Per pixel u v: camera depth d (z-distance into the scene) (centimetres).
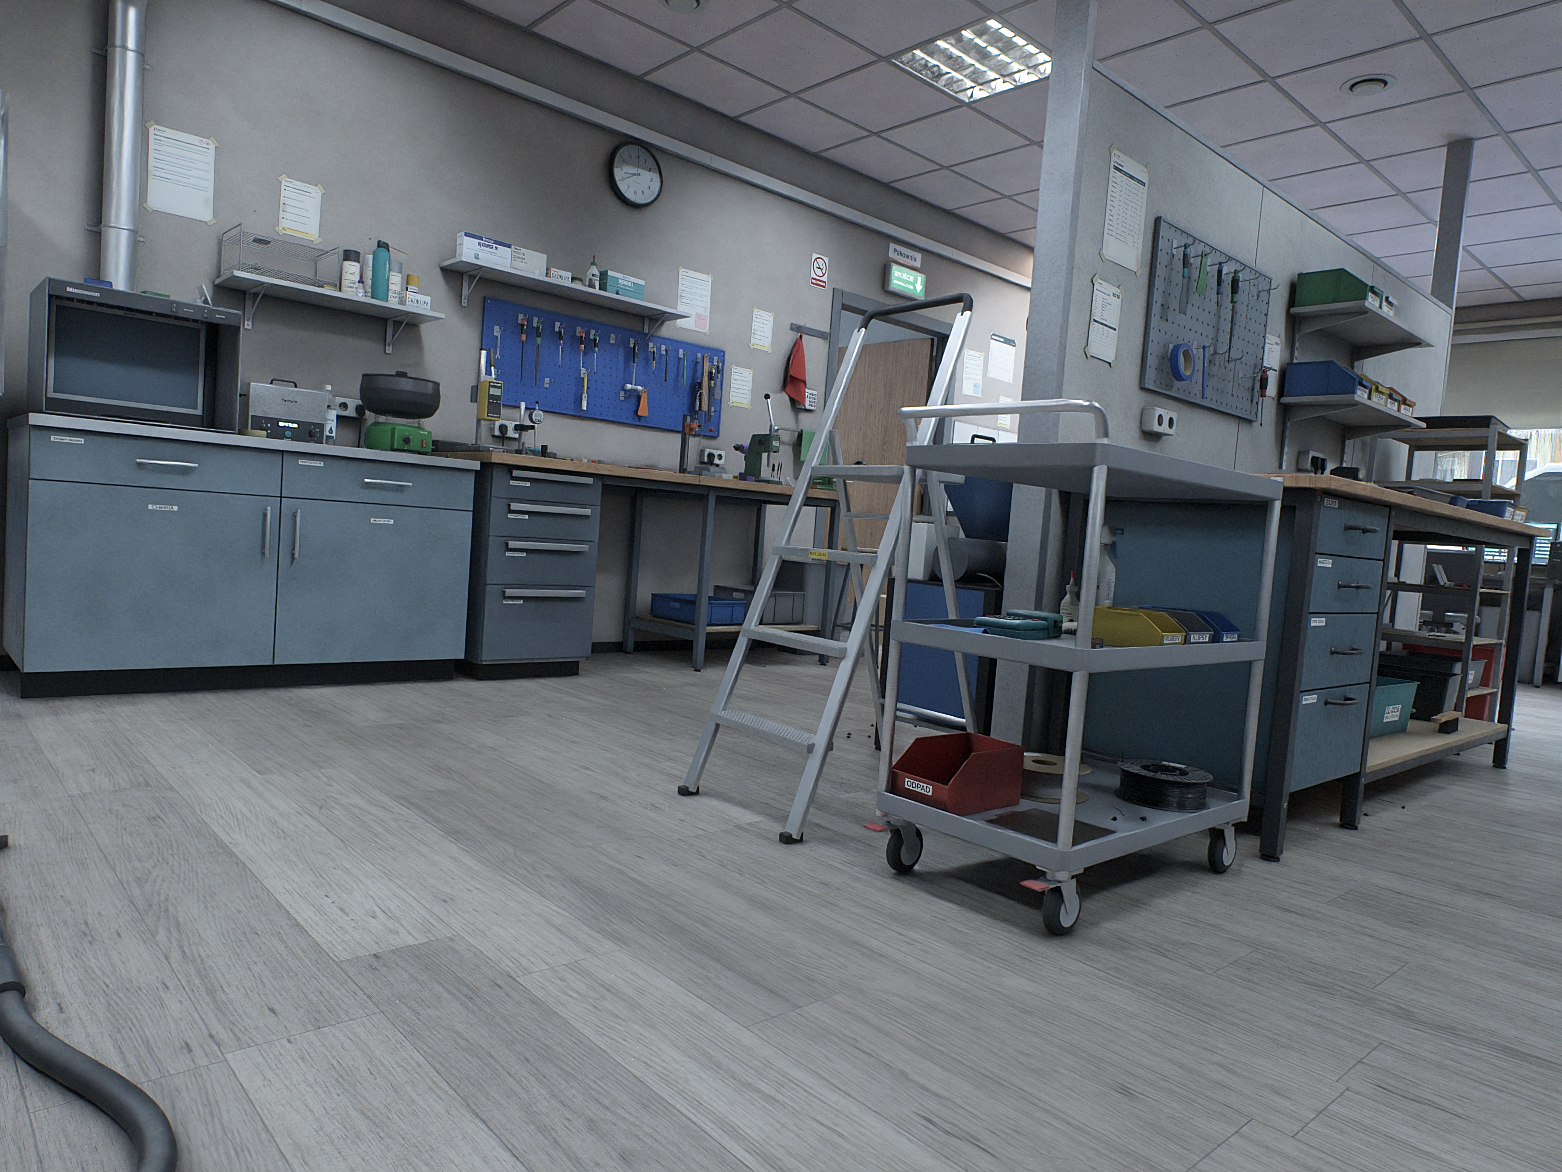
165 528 319.3
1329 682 246.0
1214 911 198.1
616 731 322.7
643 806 240.7
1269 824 234.5
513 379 458.9
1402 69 423.9
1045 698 282.0
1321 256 379.5
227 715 303.6
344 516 355.7
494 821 220.5
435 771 258.0
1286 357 367.2
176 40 361.3
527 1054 127.0
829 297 588.1
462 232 423.9
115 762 244.1
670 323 515.3
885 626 323.1
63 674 311.6
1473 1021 157.4
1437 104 452.9
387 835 206.0
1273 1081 134.3
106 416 314.7
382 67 409.3
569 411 479.7
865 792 269.7
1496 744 376.1
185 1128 107.3
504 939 160.5
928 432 236.2
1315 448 393.4
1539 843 269.8
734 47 449.5
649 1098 119.4
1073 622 224.5
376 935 158.4
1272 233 349.6
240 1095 113.9
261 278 362.6
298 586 347.7
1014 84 465.1
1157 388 303.2
